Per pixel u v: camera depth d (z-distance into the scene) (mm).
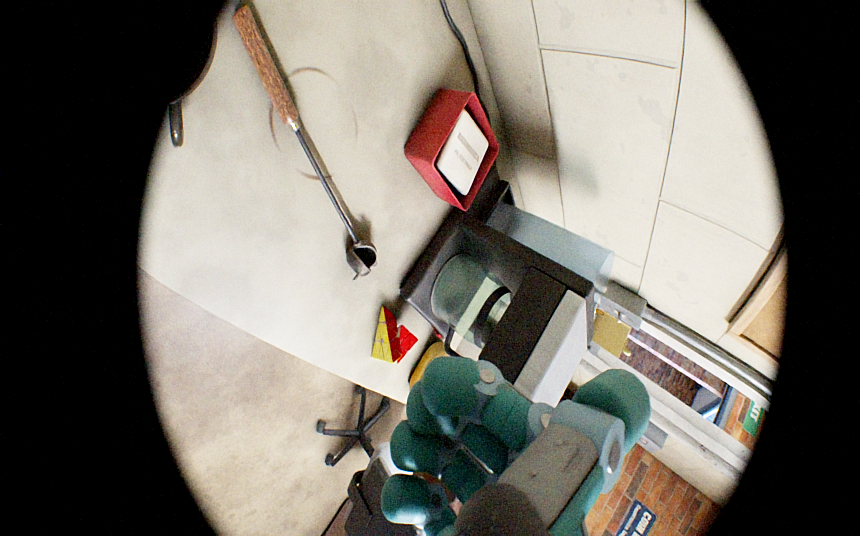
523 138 592
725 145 315
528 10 379
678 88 314
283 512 1709
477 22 452
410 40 388
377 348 533
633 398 79
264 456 1470
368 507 1350
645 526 1858
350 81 352
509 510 54
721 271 456
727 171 335
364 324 514
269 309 377
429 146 414
